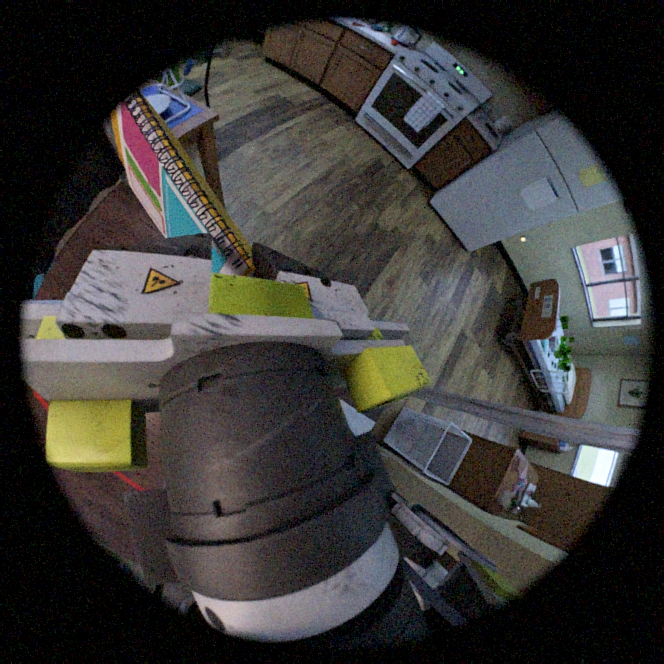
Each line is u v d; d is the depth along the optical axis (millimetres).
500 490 969
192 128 486
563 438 215
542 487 1241
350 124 1594
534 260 2146
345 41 855
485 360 2155
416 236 1801
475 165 1371
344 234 1516
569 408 2240
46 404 262
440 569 1770
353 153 1586
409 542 168
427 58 904
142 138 74
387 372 73
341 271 1495
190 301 52
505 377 2352
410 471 1054
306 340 56
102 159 255
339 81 1262
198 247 80
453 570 158
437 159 1541
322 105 1488
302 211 1395
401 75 982
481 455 1205
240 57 1136
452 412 1911
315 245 1426
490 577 76
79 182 242
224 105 1141
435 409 1815
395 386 71
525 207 1272
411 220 1790
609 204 946
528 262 2233
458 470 1264
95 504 289
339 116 1553
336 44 911
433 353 1817
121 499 332
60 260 291
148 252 57
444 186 1769
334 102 1541
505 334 2370
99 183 305
